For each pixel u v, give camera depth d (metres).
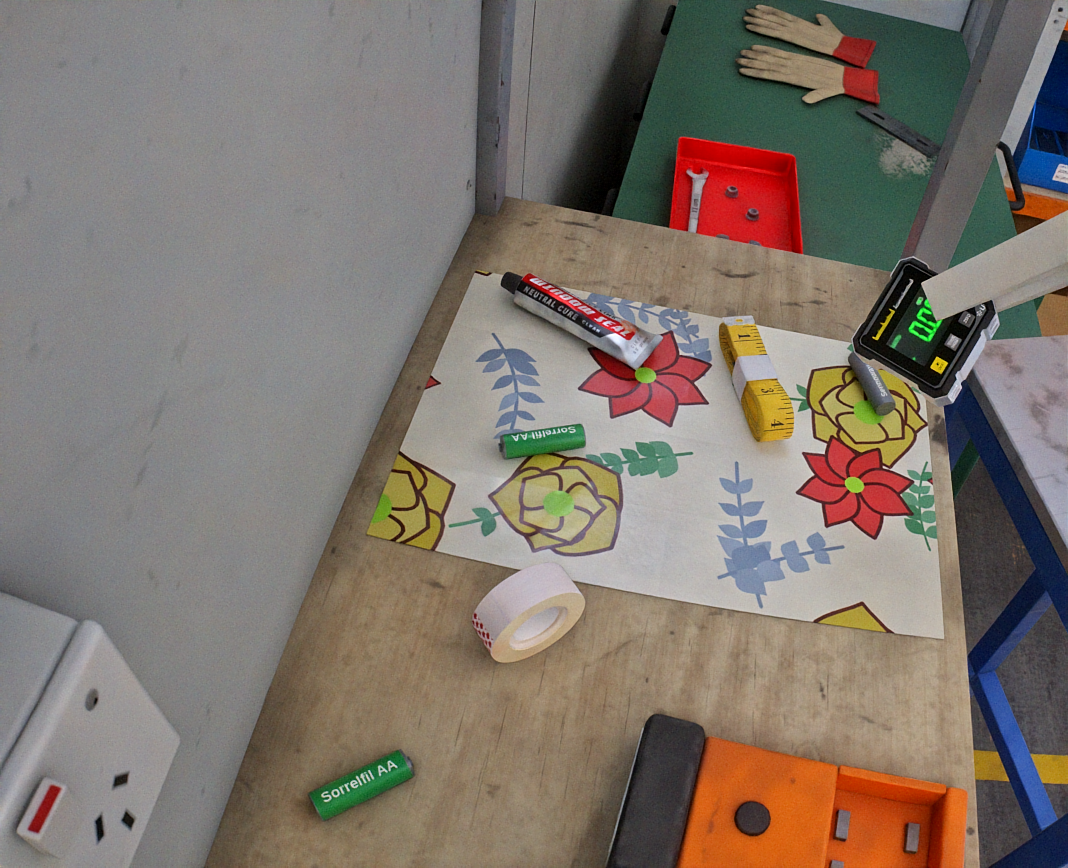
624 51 1.821
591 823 0.386
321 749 0.384
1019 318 1.151
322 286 0.409
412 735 0.401
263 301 0.346
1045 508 0.637
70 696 0.173
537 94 0.998
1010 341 0.766
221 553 0.334
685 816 0.365
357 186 0.432
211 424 0.314
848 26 1.716
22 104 0.182
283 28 0.317
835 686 0.462
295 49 0.331
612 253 0.693
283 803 0.359
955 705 0.463
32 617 0.183
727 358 0.624
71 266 0.214
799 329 0.667
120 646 0.257
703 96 1.422
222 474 0.329
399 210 0.508
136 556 0.265
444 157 0.581
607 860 0.359
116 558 0.252
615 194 1.237
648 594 0.485
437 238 0.602
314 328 0.408
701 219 1.183
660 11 1.987
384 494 0.500
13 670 0.172
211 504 0.321
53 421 0.213
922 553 0.536
